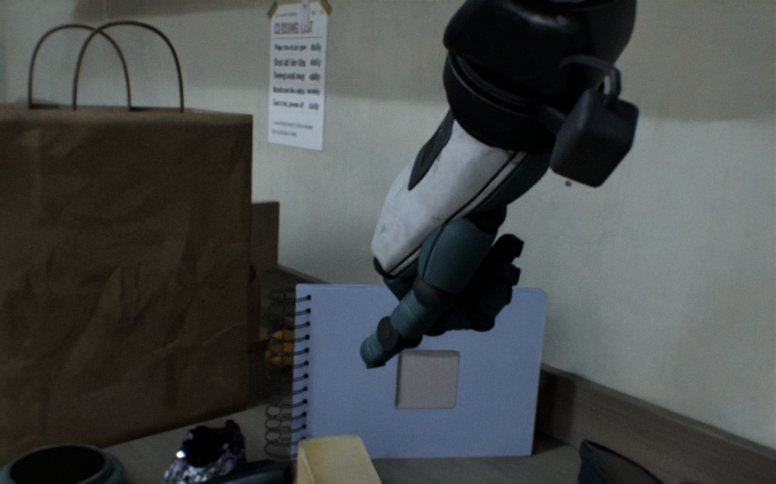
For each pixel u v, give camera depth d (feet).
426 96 3.113
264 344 3.392
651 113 2.361
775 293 2.116
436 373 2.433
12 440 2.230
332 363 2.369
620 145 0.726
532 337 2.448
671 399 2.383
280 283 3.942
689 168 2.281
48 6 6.543
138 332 2.433
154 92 5.065
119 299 2.372
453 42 0.941
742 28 2.129
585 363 2.620
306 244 3.851
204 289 2.558
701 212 2.263
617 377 2.527
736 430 2.231
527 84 0.925
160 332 2.483
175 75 4.812
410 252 1.173
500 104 0.965
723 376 2.249
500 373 2.455
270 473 1.718
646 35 2.353
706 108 2.227
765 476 2.109
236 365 2.696
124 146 2.299
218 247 2.569
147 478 2.252
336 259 3.668
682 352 2.343
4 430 2.209
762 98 2.103
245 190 2.597
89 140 2.228
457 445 2.482
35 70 6.947
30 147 2.129
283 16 3.839
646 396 2.450
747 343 2.187
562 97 0.911
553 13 0.861
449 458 2.480
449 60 1.015
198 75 4.581
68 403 2.321
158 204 2.404
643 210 2.408
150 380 2.488
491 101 0.967
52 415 2.295
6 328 2.167
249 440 2.529
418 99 3.150
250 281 3.191
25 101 6.949
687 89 2.266
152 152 2.361
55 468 2.014
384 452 2.450
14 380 2.203
